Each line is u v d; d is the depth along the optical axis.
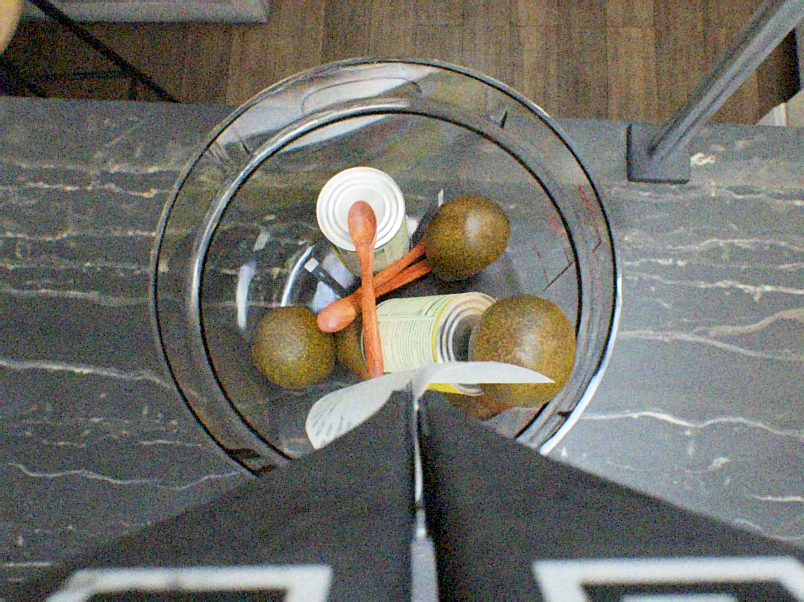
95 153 0.660
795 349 0.578
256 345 0.514
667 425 0.571
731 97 1.519
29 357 0.618
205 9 1.590
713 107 0.506
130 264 0.633
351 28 1.618
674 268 0.600
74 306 0.627
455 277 0.559
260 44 1.623
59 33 1.664
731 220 0.607
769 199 0.609
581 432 0.574
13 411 0.608
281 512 0.054
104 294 0.628
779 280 0.592
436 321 0.428
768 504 0.552
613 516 0.051
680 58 1.548
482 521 0.052
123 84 1.622
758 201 0.609
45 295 0.631
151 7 1.592
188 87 1.609
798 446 0.561
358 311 0.529
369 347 0.474
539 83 1.556
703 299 0.593
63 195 0.652
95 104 0.672
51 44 1.659
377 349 0.473
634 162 0.612
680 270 0.600
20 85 1.379
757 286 0.592
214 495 0.581
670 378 0.579
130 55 1.638
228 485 0.582
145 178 0.651
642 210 0.614
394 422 0.094
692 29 1.563
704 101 0.498
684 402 0.574
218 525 0.051
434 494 0.072
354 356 0.523
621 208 0.616
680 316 0.591
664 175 0.608
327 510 0.055
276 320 0.511
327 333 0.532
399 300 0.501
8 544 0.582
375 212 0.516
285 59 1.610
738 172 0.616
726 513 0.553
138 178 0.652
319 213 0.519
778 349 0.579
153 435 0.596
